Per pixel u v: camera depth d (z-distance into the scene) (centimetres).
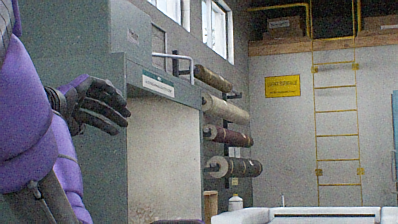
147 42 263.0
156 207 284.3
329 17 997.4
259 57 745.5
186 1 520.9
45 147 76.1
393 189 690.7
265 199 729.2
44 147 75.9
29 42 235.5
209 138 464.3
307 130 722.2
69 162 116.7
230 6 669.5
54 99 135.0
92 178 198.4
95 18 228.5
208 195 344.2
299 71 730.6
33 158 74.7
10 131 69.7
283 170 726.1
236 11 697.6
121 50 235.6
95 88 157.8
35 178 76.4
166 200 283.2
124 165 195.7
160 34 445.9
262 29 854.0
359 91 709.5
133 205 287.5
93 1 229.3
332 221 135.9
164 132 286.3
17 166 73.7
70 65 204.0
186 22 519.4
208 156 553.7
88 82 149.7
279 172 727.2
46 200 82.0
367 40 710.0
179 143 283.8
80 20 230.2
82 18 230.0
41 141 75.1
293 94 729.8
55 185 83.0
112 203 195.8
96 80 154.1
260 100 740.7
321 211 141.8
